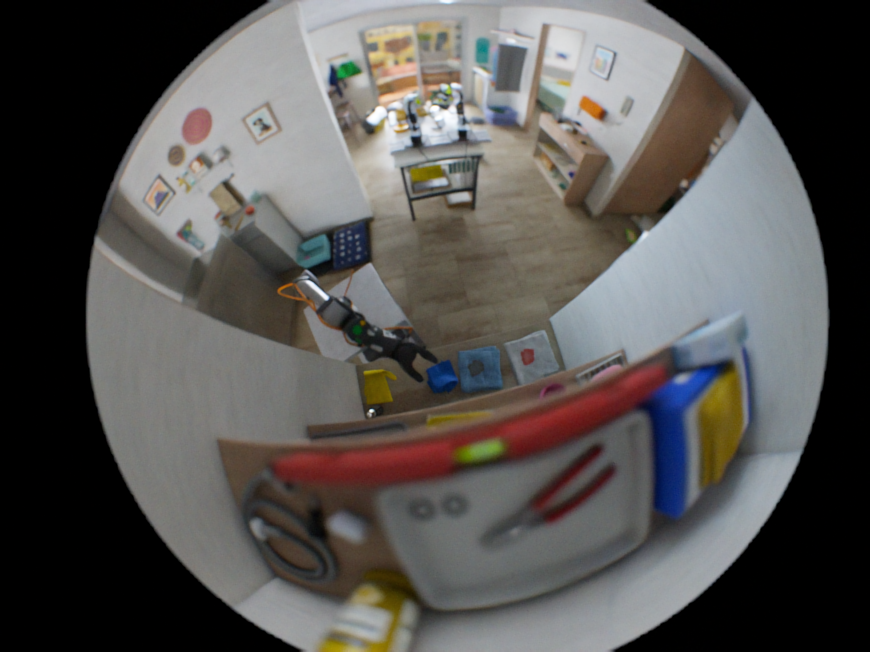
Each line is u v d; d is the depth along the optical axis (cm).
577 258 208.0
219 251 88.9
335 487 19.0
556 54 230.2
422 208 226.0
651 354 23.4
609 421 21.2
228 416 24.1
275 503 16.5
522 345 95.6
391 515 16.2
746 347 15.7
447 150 152.1
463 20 132.5
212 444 17.7
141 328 8.4
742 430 9.8
